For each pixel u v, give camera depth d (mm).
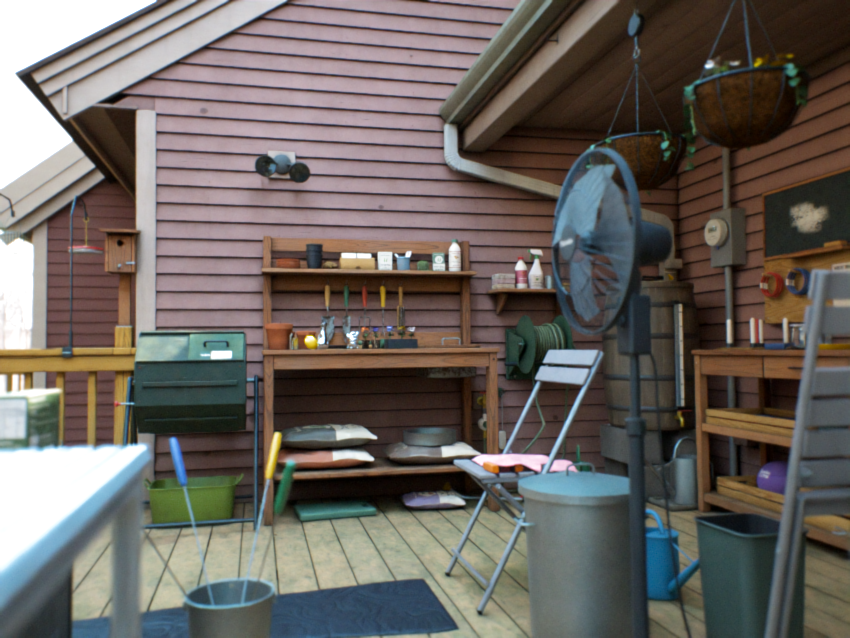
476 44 4703
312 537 3462
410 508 4061
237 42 4368
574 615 2098
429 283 4507
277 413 4344
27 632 1584
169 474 4195
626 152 2532
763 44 3509
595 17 2836
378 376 4486
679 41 3456
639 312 1809
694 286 4790
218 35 4318
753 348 3720
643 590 1802
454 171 4638
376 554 3166
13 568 511
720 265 4369
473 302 4631
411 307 4536
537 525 2172
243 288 4317
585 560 2090
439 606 2506
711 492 3947
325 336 3841
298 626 2342
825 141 3713
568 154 4823
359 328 4376
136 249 4173
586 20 2912
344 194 4481
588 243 1720
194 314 4257
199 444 4232
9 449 1605
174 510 3663
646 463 4026
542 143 4778
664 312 4227
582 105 4340
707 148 4669
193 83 4310
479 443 4609
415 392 4534
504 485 4626
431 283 4510
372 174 4514
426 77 4616
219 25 4321
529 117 4553
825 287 1510
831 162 3672
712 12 3165
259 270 4342
